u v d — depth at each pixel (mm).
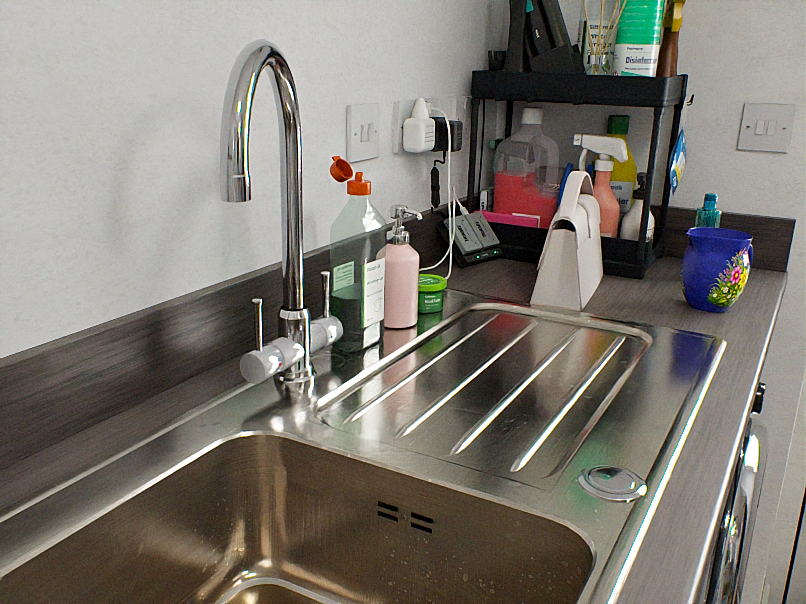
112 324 813
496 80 1424
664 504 694
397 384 935
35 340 752
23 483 702
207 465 769
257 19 951
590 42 1356
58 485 693
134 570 700
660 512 682
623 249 1416
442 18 1377
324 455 776
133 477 710
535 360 1028
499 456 780
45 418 755
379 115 1243
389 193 1316
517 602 704
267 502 821
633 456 771
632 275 1396
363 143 1198
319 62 1078
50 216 743
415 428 834
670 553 626
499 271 1424
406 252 1082
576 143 1439
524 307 1217
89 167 772
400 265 1075
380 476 748
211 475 776
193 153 894
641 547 633
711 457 779
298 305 894
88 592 657
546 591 685
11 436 725
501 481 719
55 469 726
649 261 1430
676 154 1412
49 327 763
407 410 875
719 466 762
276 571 833
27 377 729
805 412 1720
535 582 690
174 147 867
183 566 757
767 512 1618
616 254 1424
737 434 828
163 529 726
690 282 1215
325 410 869
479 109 1587
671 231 1544
